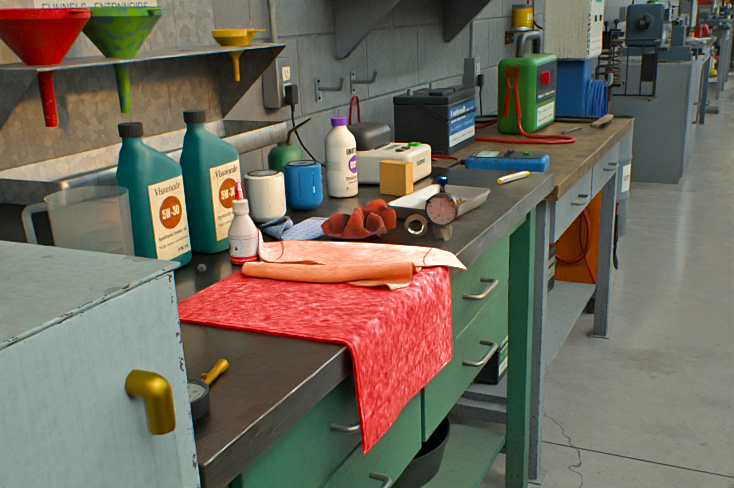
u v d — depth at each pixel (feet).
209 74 5.609
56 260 1.823
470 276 4.750
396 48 8.512
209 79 5.615
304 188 5.171
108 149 4.788
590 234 10.598
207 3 5.505
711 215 16.060
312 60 6.949
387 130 6.148
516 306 6.367
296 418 2.823
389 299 3.556
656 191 18.210
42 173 4.360
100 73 4.682
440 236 4.462
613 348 10.119
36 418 1.454
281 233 4.562
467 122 8.105
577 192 7.475
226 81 5.695
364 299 3.590
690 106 18.835
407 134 7.781
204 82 5.568
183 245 4.137
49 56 3.796
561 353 10.030
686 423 8.280
